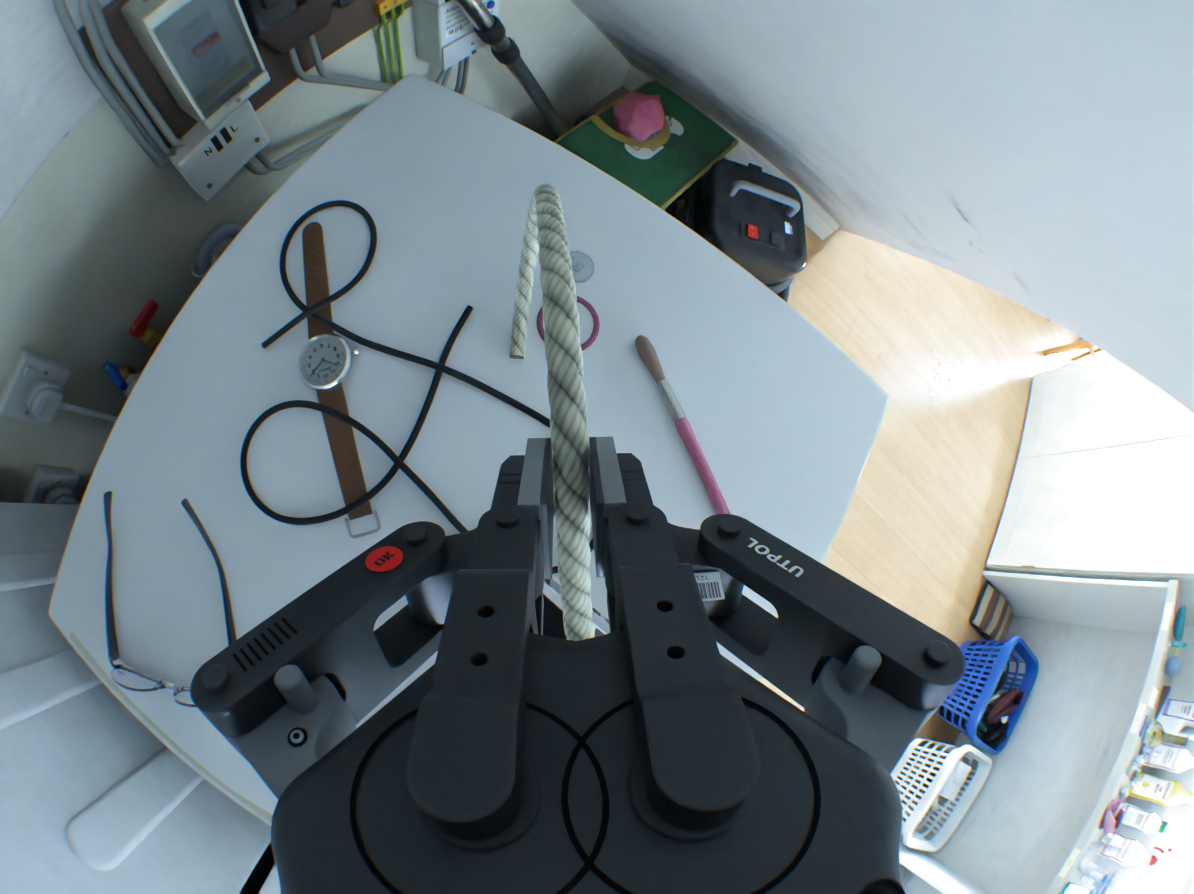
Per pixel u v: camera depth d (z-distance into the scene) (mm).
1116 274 182
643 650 59
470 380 292
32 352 255
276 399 266
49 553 261
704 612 66
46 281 241
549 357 127
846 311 1438
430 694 51
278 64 349
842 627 67
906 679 58
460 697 51
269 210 275
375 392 283
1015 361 1710
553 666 63
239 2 214
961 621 1435
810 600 73
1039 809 833
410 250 299
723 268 353
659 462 321
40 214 192
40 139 145
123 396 462
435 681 53
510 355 299
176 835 172
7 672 126
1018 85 140
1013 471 1608
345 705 63
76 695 188
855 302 1455
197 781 239
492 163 320
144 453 234
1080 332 307
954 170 316
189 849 170
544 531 105
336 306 282
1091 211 166
